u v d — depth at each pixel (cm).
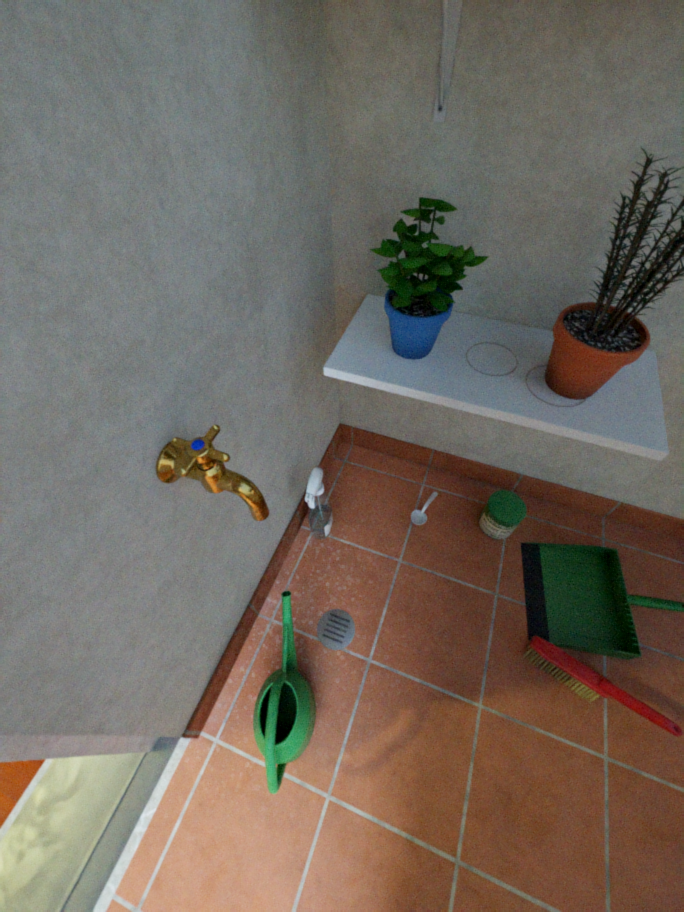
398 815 72.4
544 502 110.5
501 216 61.9
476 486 113.8
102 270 32.2
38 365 29.5
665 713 81.3
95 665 45.1
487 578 98.0
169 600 56.0
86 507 37.5
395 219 67.9
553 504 110.1
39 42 24.2
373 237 71.6
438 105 54.1
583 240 60.6
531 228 61.8
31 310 28.0
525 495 111.9
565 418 60.3
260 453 71.0
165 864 68.9
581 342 54.1
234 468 63.3
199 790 74.7
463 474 114.6
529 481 106.7
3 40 22.6
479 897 66.4
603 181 54.5
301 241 63.1
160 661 58.5
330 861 69.0
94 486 37.7
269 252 55.2
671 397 75.0
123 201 32.3
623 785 74.7
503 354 69.2
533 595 95.1
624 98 47.9
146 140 32.7
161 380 42.2
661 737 79.0
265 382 65.1
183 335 43.4
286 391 74.2
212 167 40.5
